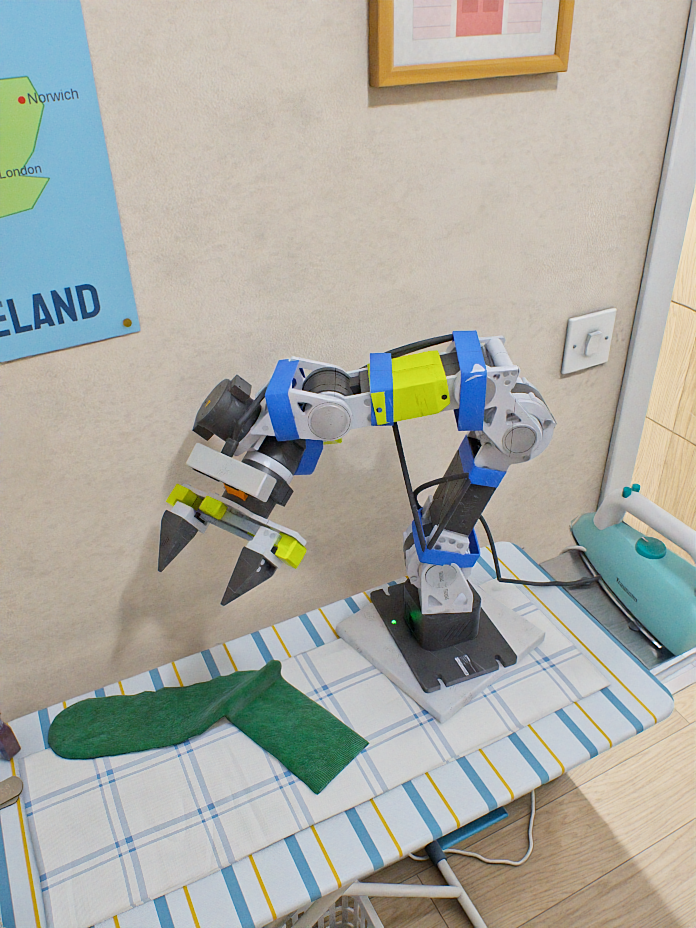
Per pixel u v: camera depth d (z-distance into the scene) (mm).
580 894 1529
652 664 955
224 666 959
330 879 733
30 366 733
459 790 810
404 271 875
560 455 1177
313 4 682
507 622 984
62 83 622
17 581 847
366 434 974
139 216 709
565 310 1024
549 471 1184
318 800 800
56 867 742
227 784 819
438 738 861
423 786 815
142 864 745
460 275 914
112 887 726
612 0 817
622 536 1044
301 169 757
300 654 972
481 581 1077
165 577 942
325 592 1089
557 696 905
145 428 825
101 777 828
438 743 855
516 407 748
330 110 740
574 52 829
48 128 634
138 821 784
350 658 963
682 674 1993
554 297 1003
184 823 782
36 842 764
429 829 774
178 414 835
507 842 1630
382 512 1059
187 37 649
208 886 729
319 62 711
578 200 939
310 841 766
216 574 977
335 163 770
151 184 699
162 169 696
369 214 818
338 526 1034
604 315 1052
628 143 929
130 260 726
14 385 735
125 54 634
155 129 676
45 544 840
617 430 1191
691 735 1838
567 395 1114
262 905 713
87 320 733
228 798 805
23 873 741
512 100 825
